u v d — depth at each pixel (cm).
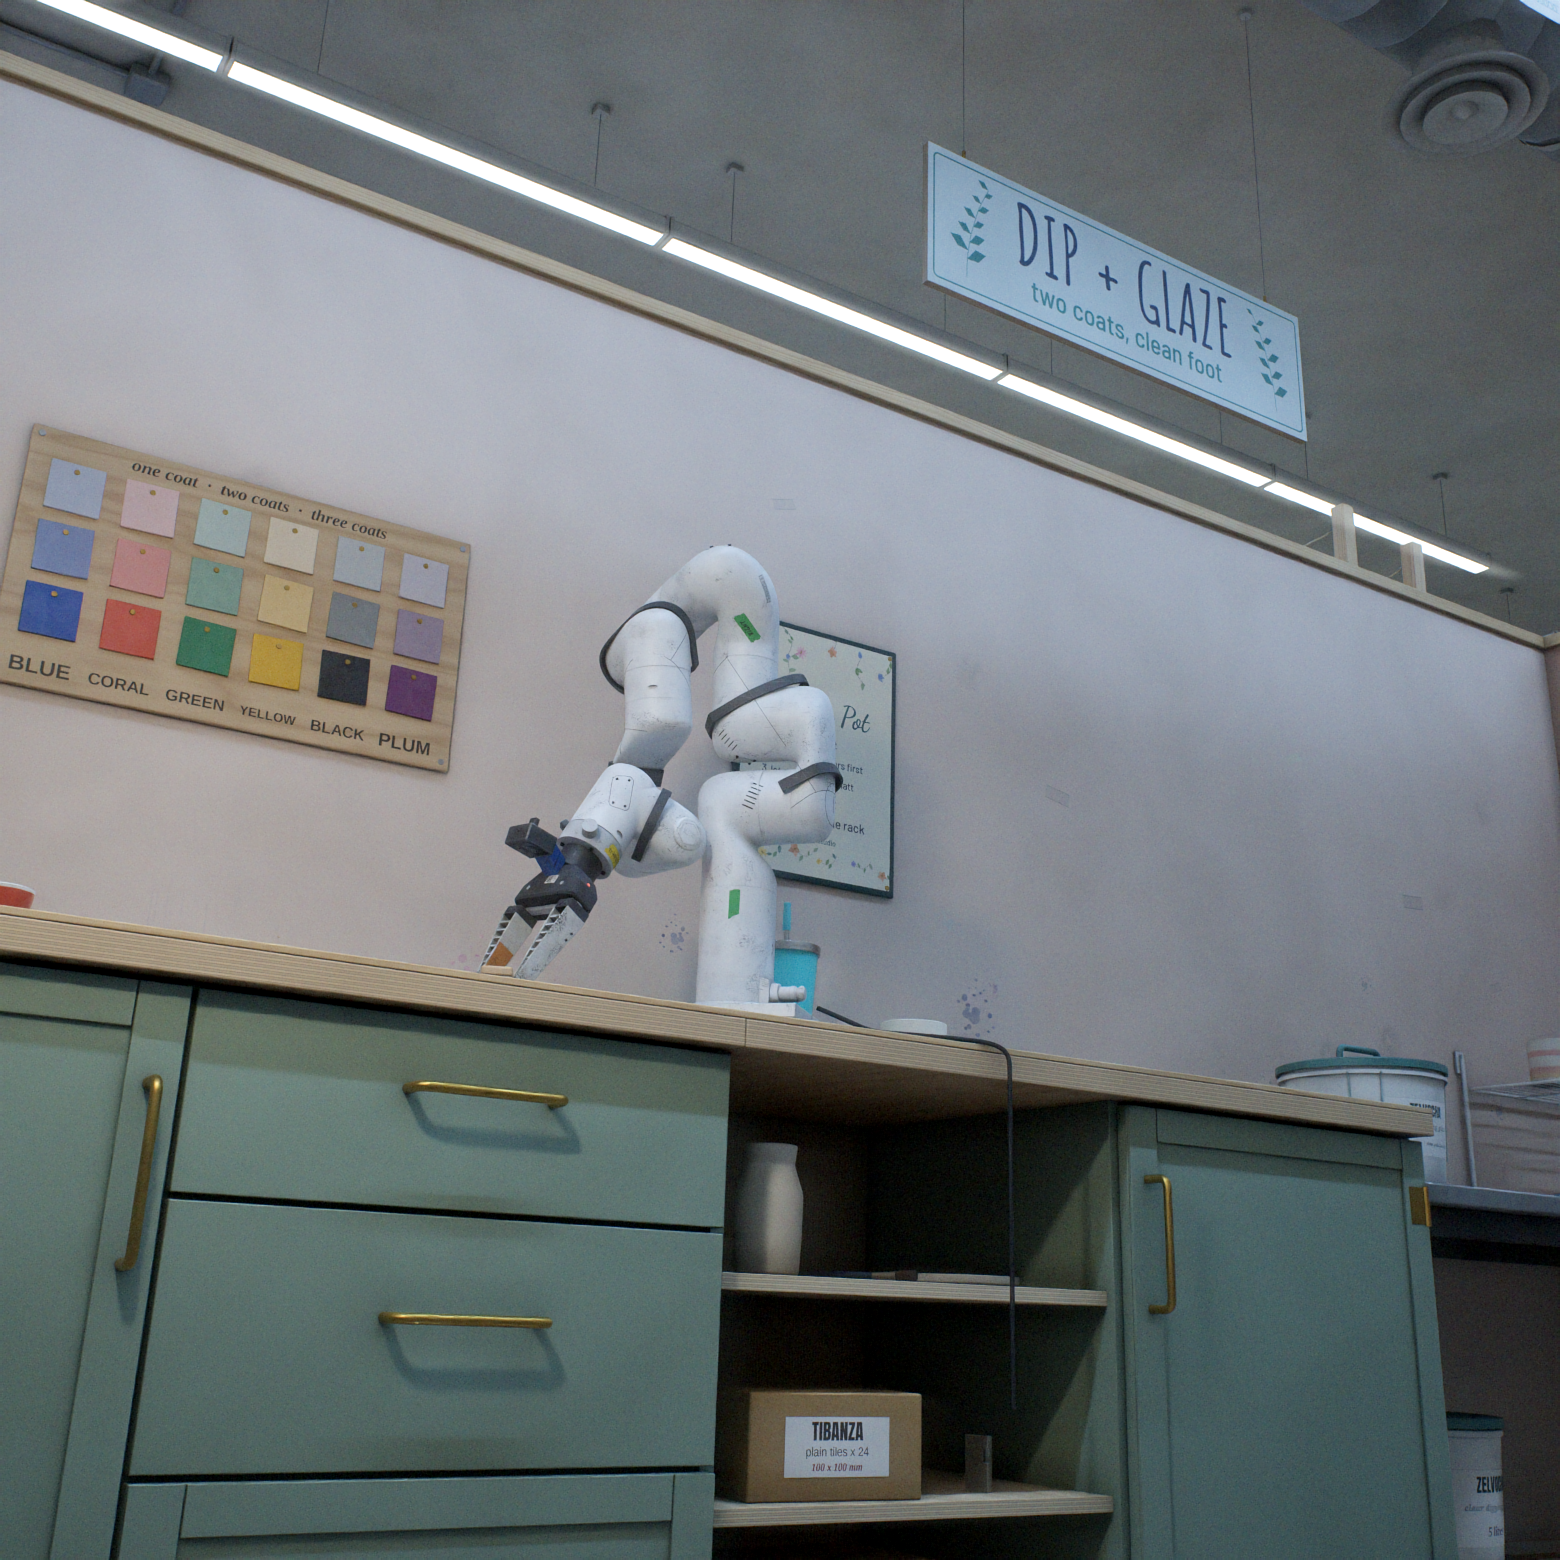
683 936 256.7
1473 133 377.8
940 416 314.1
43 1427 143.4
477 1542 160.5
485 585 253.6
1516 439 613.9
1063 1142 226.4
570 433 269.2
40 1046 150.8
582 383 273.0
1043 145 469.6
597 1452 169.2
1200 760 330.7
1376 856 352.9
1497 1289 338.5
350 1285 160.2
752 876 206.0
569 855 196.1
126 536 224.5
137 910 214.1
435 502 252.6
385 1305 161.5
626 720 209.7
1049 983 294.5
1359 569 373.6
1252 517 680.1
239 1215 156.4
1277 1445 218.8
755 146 474.3
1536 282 522.4
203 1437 149.9
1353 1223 237.3
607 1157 178.0
